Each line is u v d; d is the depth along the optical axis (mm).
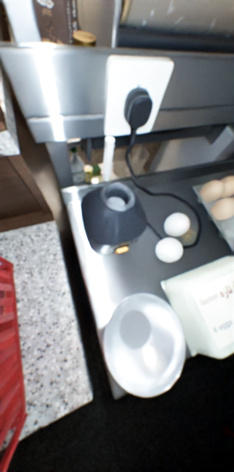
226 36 290
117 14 168
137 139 388
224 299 194
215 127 442
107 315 232
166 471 680
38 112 179
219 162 355
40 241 323
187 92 217
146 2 184
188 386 812
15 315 258
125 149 1486
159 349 209
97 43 227
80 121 204
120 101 190
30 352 248
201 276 205
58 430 684
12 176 240
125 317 233
